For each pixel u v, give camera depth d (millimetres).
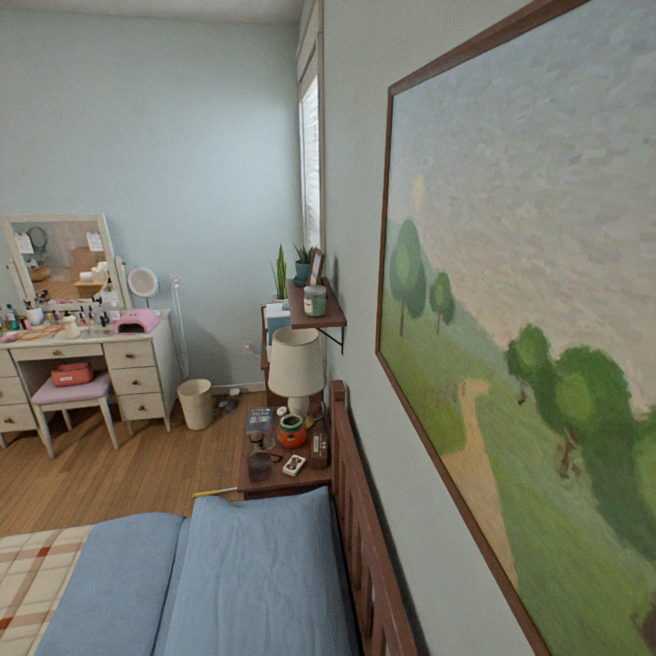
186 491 2212
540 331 310
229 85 2287
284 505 1289
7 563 1219
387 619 716
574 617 295
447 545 544
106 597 1130
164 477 2309
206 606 991
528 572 347
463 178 418
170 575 1197
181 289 2720
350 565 1197
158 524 1332
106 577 1181
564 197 276
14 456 2483
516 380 345
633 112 222
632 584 243
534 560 338
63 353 2317
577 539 285
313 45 1517
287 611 977
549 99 286
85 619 1080
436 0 478
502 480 379
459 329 448
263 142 2432
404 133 591
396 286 676
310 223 2535
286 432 1586
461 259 433
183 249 2618
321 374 1633
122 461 2432
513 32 318
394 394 757
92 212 2450
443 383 502
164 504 2133
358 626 1065
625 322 234
